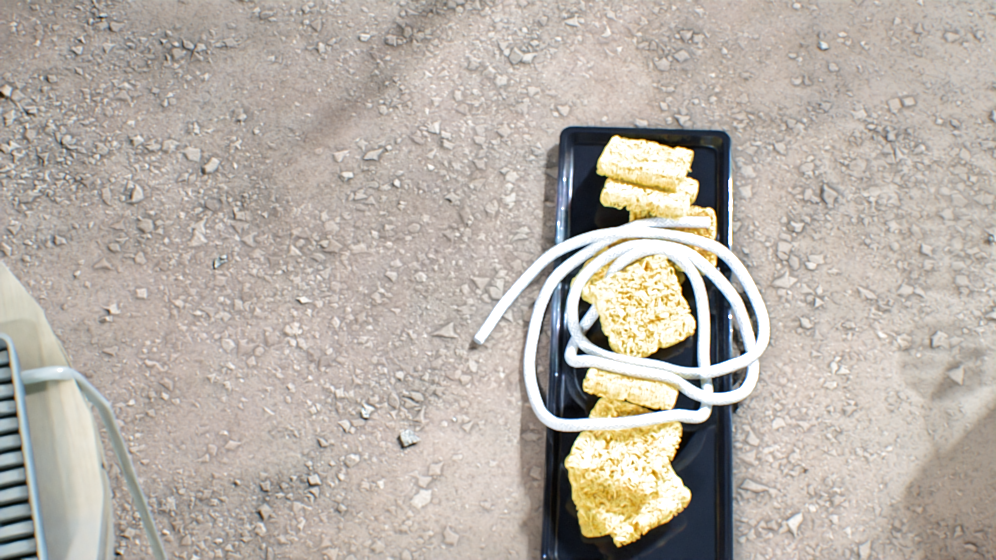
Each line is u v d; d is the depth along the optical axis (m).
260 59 2.623
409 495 2.331
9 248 2.497
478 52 2.623
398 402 2.387
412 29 2.642
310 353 2.420
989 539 2.294
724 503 2.299
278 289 2.462
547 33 2.635
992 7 2.641
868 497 2.321
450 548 2.299
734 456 2.347
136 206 2.522
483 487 2.334
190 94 2.600
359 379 2.402
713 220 2.462
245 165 2.548
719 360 2.395
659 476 2.260
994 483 2.326
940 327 2.422
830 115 2.567
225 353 2.421
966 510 2.311
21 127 2.581
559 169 2.511
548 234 2.492
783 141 2.550
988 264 2.461
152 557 2.302
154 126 2.578
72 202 2.526
